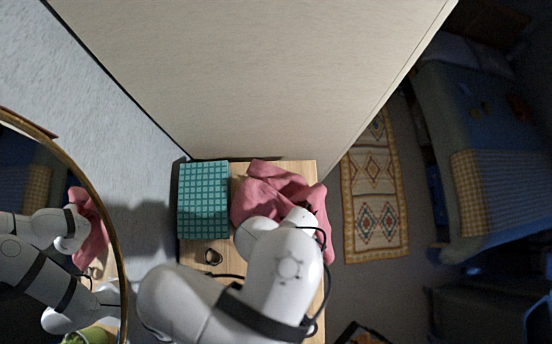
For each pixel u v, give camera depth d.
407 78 1.964
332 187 1.593
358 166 1.640
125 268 0.335
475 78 1.284
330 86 0.379
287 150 0.688
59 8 0.152
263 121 0.504
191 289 0.163
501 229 0.878
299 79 0.360
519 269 1.302
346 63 0.317
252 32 0.257
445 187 1.254
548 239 1.123
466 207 1.028
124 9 0.186
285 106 0.445
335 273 1.398
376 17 0.225
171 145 0.586
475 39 1.409
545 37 1.030
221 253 0.563
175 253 0.568
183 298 0.154
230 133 0.556
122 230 0.345
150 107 0.406
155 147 0.493
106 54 0.246
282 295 0.156
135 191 0.402
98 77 0.274
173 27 0.231
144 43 0.246
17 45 0.126
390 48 0.275
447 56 1.281
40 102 0.170
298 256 0.175
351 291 1.353
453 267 1.368
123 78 0.307
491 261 1.337
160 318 0.142
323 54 0.300
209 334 0.140
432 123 1.367
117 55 0.255
